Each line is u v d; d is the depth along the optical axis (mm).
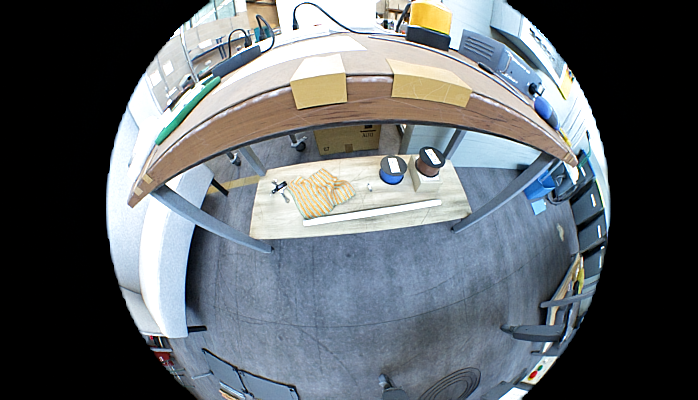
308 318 604
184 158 65
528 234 730
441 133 701
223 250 730
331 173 727
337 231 609
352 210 646
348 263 725
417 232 785
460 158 895
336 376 455
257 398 258
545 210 808
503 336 441
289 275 694
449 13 75
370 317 611
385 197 670
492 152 820
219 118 55
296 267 713
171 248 373
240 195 896
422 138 738
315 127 132
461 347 483
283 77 58
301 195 665
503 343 411
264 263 715
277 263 718
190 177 521
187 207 245
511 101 66
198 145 63
